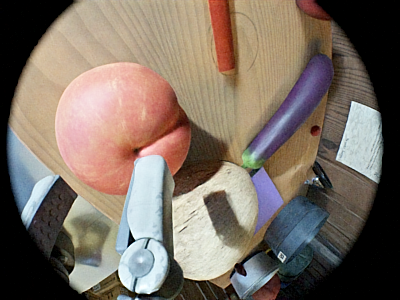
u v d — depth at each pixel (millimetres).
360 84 252
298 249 539
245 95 199
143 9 110
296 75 233
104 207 169
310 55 230
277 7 164
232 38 150
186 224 114
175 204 123
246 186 144
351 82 267
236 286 493
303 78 208
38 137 112
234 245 119
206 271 114
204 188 129
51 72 99
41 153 117
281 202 410
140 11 110
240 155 247
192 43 140
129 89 71
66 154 72
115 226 397
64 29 92
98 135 69
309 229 404
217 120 194
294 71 226
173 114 87
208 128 193
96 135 69
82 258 388
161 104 79
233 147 231
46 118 110
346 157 352
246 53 173
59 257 296
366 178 335
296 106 204
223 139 213
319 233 630
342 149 353
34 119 105
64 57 100
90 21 98
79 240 360
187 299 1512
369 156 294
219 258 114
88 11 94
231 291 1462
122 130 72
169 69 141
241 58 172
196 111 174
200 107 174
